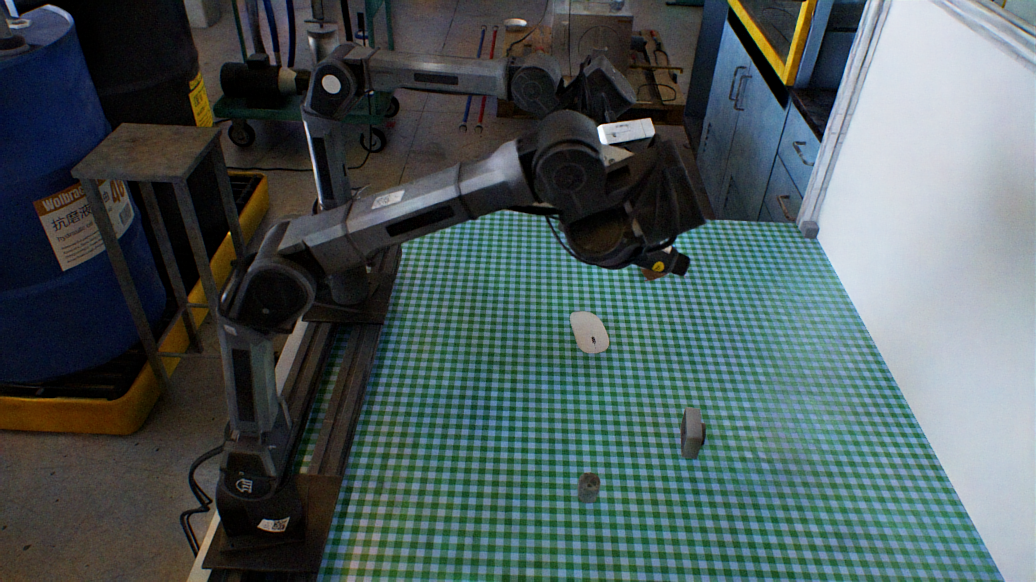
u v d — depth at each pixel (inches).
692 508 38.80
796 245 59.45
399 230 23.92
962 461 39.74
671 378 46.61
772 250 58.74
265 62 130.93
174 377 88.49
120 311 81.13
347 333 48.99
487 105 155.71
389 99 137.68
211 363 90.63
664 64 165.81
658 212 23.36
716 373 47.12
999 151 37.74
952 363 41.02
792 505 39.17
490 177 22.89
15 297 72.22
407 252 56.77
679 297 53.39
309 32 125.87
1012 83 36.96
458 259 56.25
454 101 156.78
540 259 56.63
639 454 41.59
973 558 36.98
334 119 39.39
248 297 24.73
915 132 45.89
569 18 145.81
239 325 25.61
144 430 81.78
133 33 83.84
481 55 179.46
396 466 40.33
